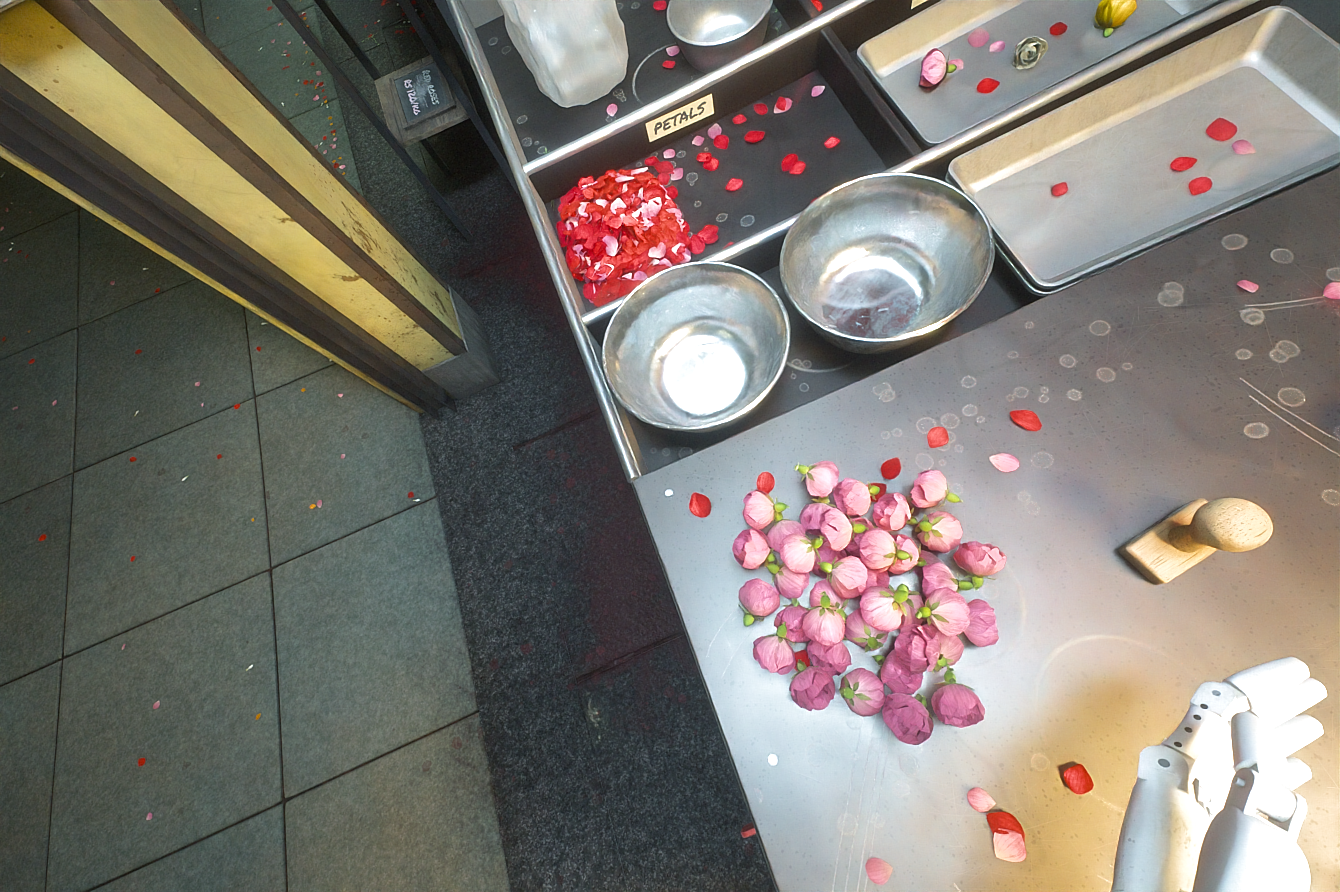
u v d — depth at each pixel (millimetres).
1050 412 462
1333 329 445
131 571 1647
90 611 1627
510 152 683
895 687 394
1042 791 383
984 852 378
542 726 1287
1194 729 271
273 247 1080
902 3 684
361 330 1295
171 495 1713
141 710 1496
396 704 1373
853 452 481
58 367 1977
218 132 900
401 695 1377
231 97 983
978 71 660
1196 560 395
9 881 1413
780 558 463
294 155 1093
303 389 1757
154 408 1841
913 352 563
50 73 790
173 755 1439
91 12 760
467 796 1272
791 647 406
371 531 1547
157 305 1996
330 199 1148
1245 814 211
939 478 422
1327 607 389
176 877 1340
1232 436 432
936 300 566
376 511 1566
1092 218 562
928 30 674
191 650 1527
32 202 2308
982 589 427
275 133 1065
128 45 798
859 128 670
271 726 1416
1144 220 551
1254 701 274
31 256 2198
